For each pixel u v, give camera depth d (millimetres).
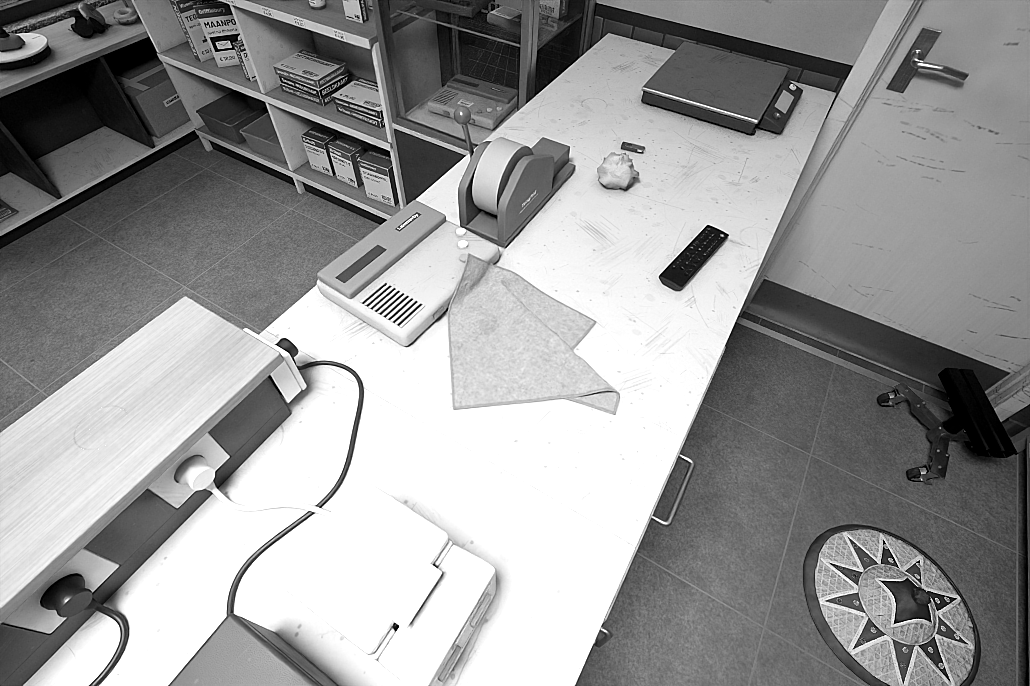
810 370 1946
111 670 566
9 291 2123
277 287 2160
